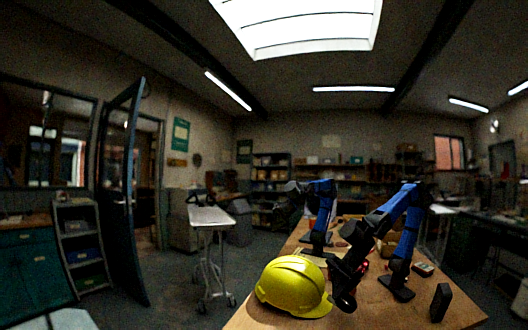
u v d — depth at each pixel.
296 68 2.305
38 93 0.969
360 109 3.583
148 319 0.920
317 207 1.776
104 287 1.056
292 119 4.083
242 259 2.422
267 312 0.466
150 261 1.948
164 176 2.452
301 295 0.447
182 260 2.172
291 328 0.390
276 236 3.556
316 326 0.390
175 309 1.163
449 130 2.804
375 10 1.087
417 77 1.664
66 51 0.613
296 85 2.825
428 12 0.686
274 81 2.718
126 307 0.945
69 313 0.417
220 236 1.220
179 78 2.437
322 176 3.843
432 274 0.501
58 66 0.596
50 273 0.429
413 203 0.522
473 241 1.074
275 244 3.093
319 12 1.374
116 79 1.486
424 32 0.989
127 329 0.694
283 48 2.000
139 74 1.819
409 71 1.811
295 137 4.056
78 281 0.747
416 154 3.020
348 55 1.851
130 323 0.777
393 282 0.495
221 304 1.366
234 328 0.382
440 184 2.875
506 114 1.025
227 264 2.227
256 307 0.490
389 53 1.599
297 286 0.457
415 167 3.156
